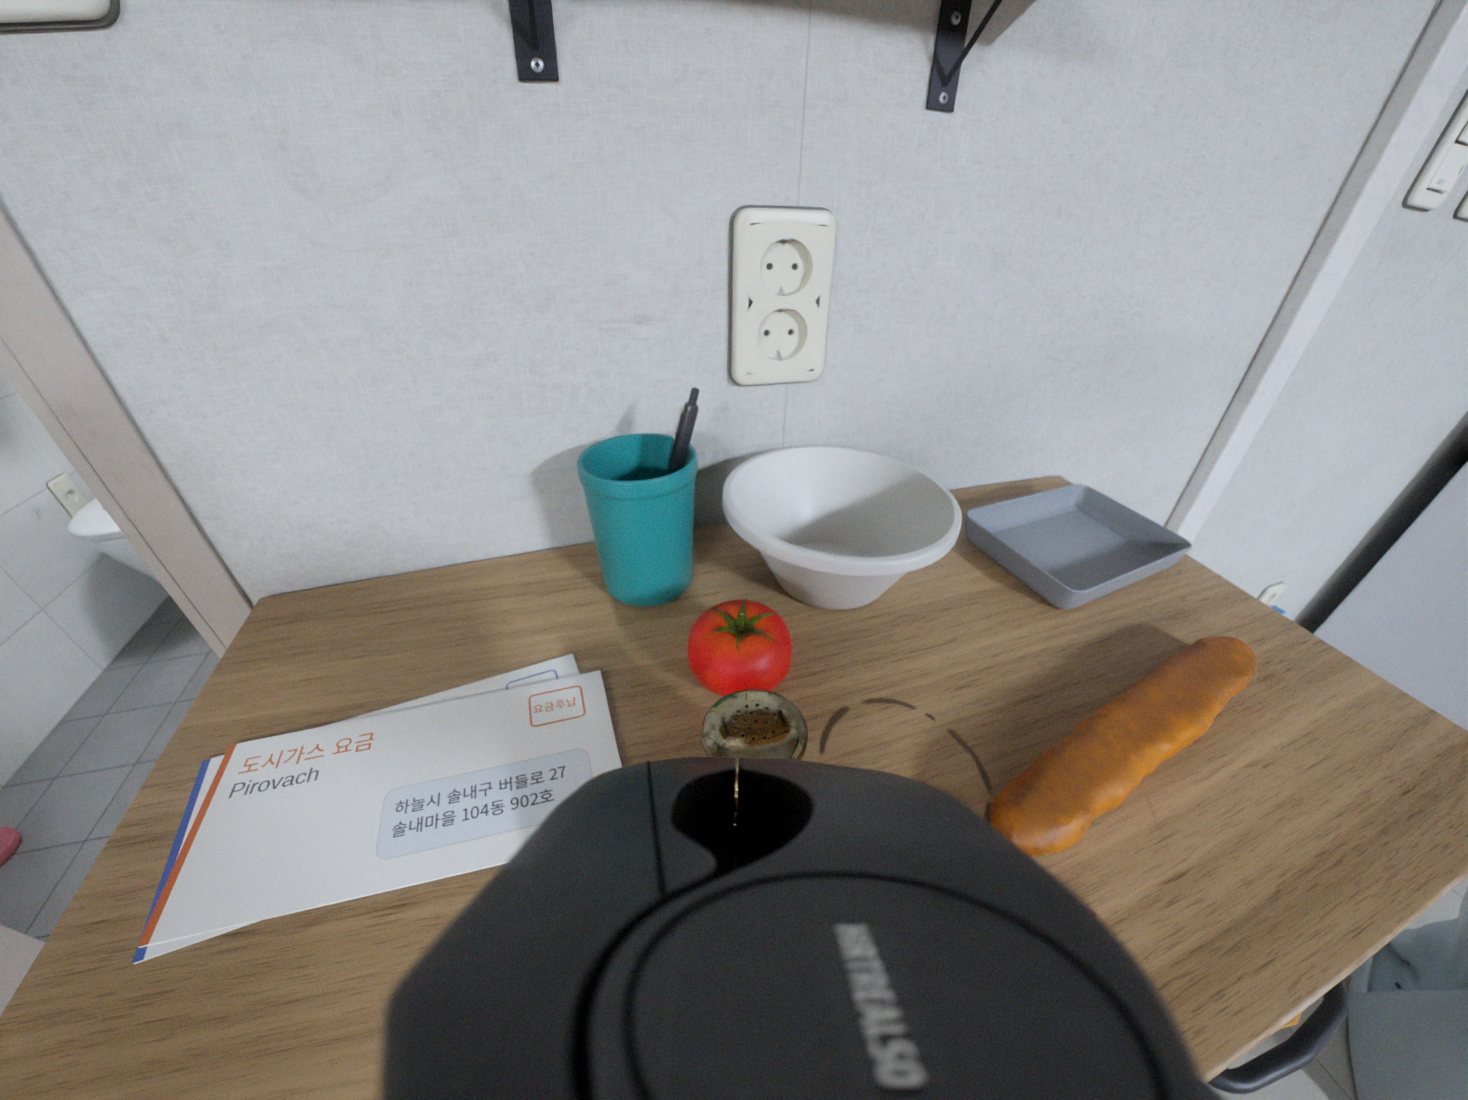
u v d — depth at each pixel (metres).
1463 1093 0.509
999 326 0.419
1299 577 0.989
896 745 0.269
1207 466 0.611
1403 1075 0.572
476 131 0.252
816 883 0.052
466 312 0.305
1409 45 0.359
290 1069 0.149
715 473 0.427
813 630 0.343
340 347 0.292
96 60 0.188
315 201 0.247
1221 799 0.234
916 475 0.379
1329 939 0.179
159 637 1.402
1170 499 0.648
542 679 0.303
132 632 1.401
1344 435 0.706
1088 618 0.350
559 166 0.274
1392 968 0.719
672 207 0.304
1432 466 0.899
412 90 0.233
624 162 0.282
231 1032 0.156
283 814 0.223
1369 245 0.485
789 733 0.202
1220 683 0.264
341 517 0.353
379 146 0.242
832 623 0.348
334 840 0.215
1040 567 0.397
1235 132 0.367
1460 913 0.572
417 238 0.273
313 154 0.235
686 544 0.345
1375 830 0.215
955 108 0.309
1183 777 0.245
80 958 0.168
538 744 0.264
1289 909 0.190
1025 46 0.296
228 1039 0.154
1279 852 0.210
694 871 0.054
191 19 0.191
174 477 0.300
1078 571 0.393
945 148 0.323
